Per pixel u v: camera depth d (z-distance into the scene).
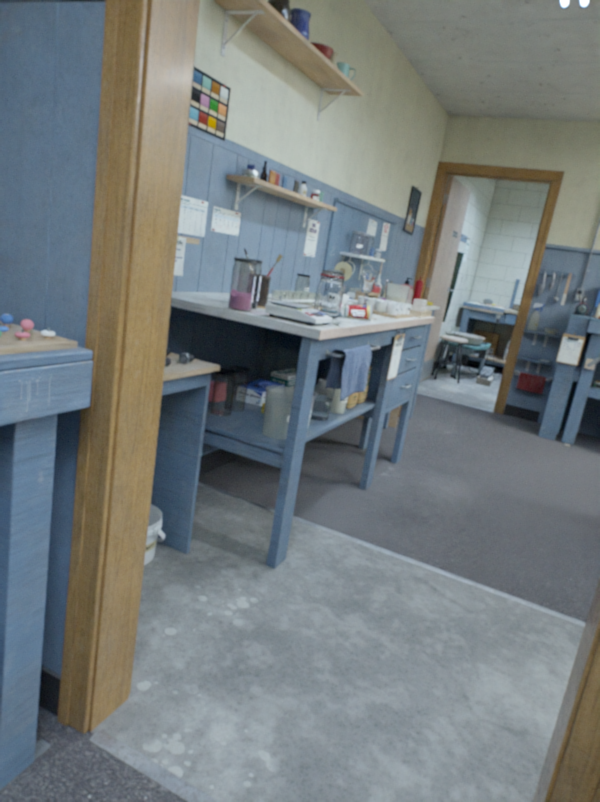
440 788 1.352
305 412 2.044
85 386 1.065
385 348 2.959
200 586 1.965
